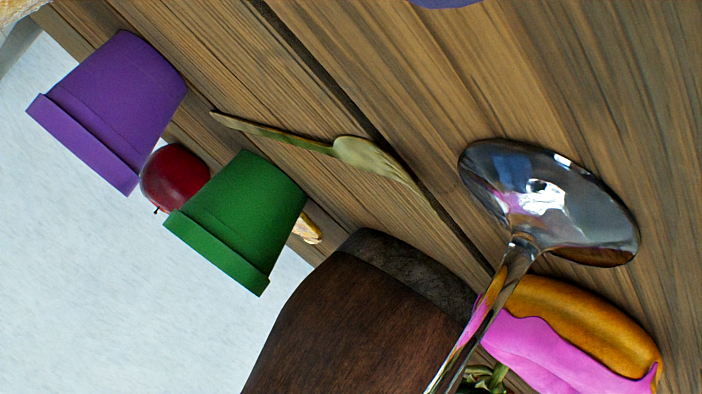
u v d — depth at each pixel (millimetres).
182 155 527
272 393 295
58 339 606
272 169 363
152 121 305
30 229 572
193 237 334
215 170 550
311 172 320
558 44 107
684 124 100
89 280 624
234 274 338
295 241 636
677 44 85
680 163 111
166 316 697
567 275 212
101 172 279
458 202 220
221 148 431
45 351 596
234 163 370
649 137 111
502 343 217
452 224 252
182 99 337
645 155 118
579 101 118
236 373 777
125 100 286
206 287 728
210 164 537
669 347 206
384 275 311
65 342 612
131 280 658
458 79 143
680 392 246
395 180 242
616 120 115
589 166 138
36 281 583
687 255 140
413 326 297
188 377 730
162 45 281
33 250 577
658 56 90
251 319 780
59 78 565
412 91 165
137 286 664
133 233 652
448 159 191
